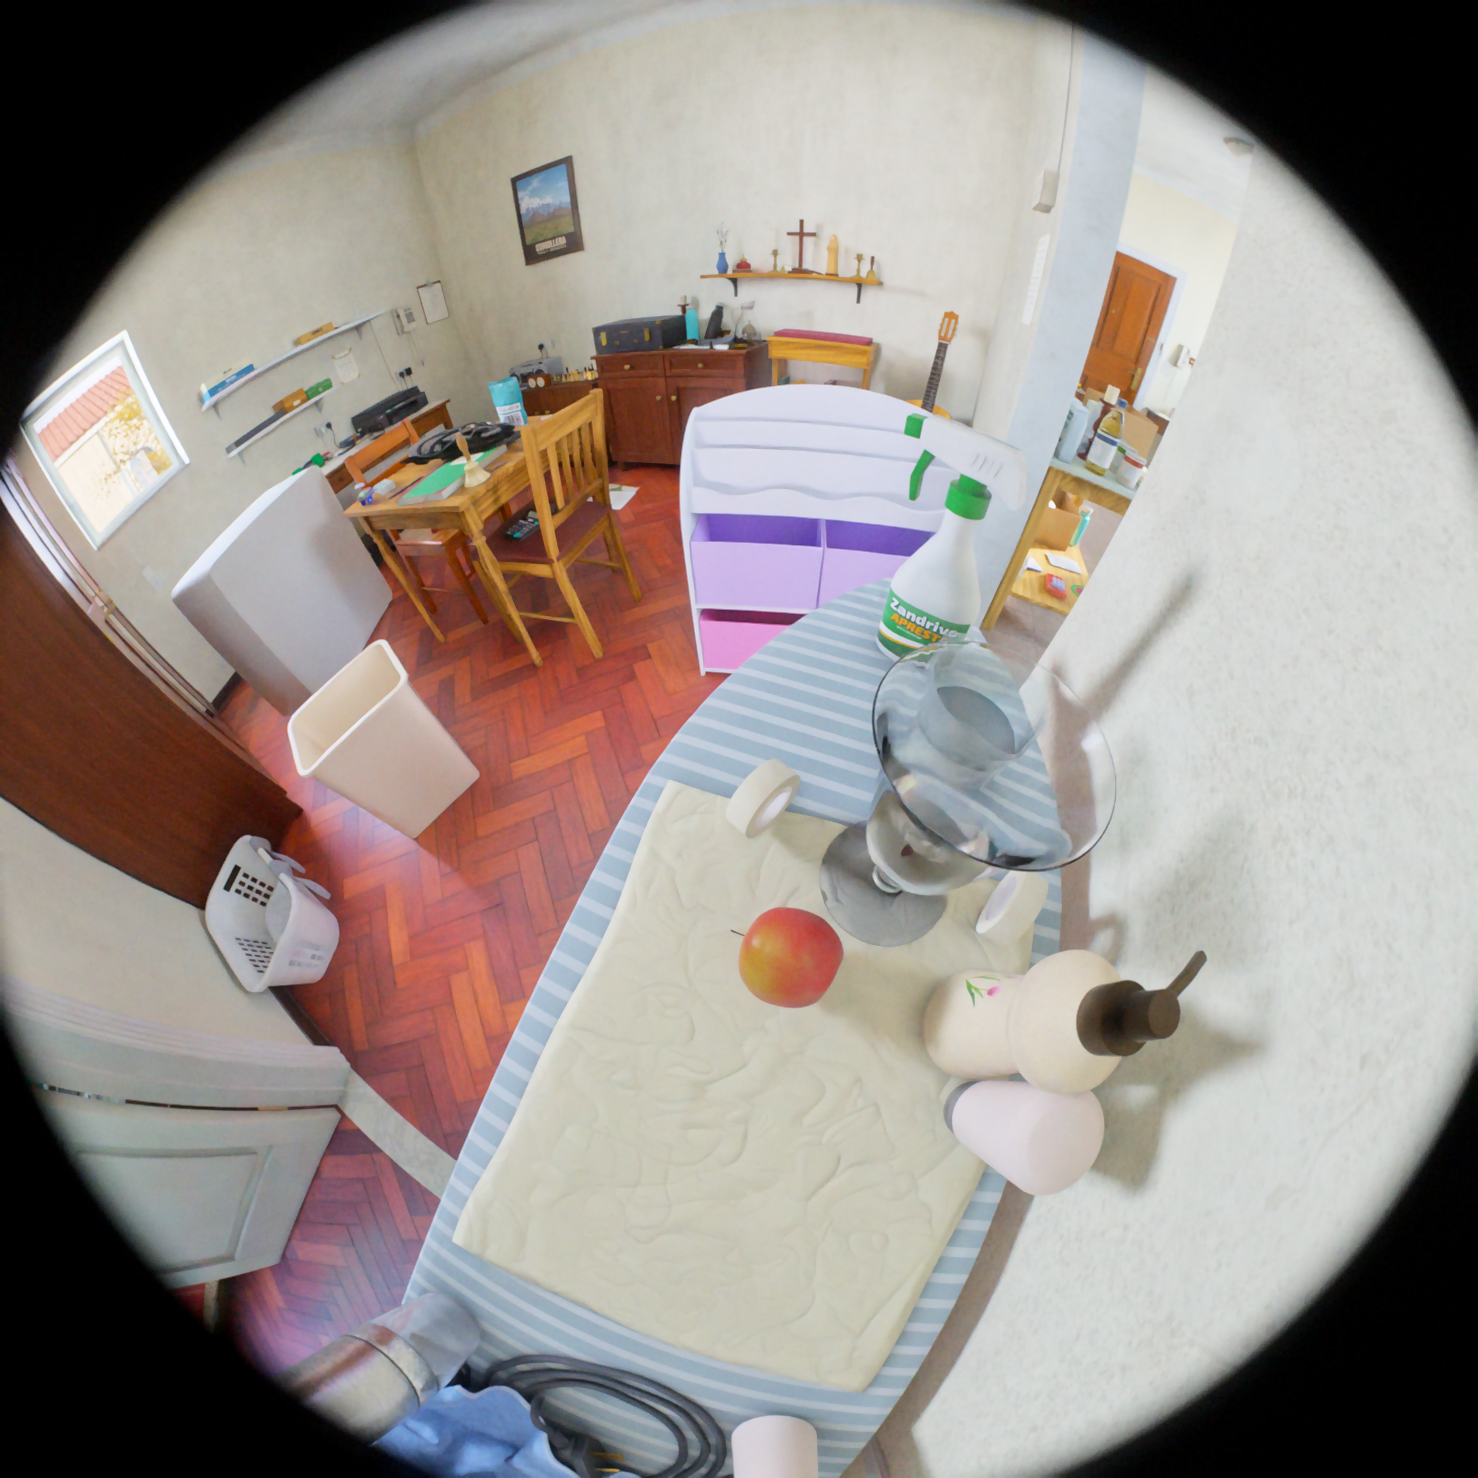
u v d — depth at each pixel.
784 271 1.457
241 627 1.030
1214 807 0.186
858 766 0.359
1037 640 1.683
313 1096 0.661
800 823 0.331
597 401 1.085
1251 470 0.156
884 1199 0.187
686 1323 0.136
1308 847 0.108
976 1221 0.170
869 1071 0.236
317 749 0.971
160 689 0.639
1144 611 0.307
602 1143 0.210
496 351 2.274
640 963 0.277
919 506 1.062
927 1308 0.135
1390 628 0.066
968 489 0.266
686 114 0.821
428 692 1.575
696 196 1.253
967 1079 0.215
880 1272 0.156
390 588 2.027
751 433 1.008
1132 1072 0.169
